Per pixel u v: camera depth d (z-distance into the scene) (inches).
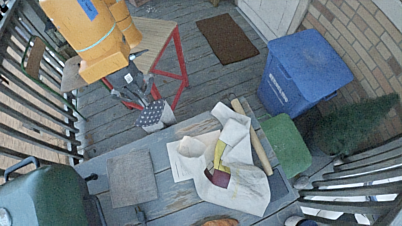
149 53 35.22
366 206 16.41
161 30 37.63
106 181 21.46
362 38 31.53
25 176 12.08
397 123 28.21
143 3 85.89
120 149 23.06
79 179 16.53
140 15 82.36
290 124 38.93
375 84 32.41
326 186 41.58
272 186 18.39
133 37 34.92
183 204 19.99
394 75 26.27
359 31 31.52
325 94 33.88
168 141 23.12
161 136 23.43
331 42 41.81
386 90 29.57
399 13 18.52
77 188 15.14
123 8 28.78
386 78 28.76
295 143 37.02
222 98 61.58
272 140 37.74
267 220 18.52
